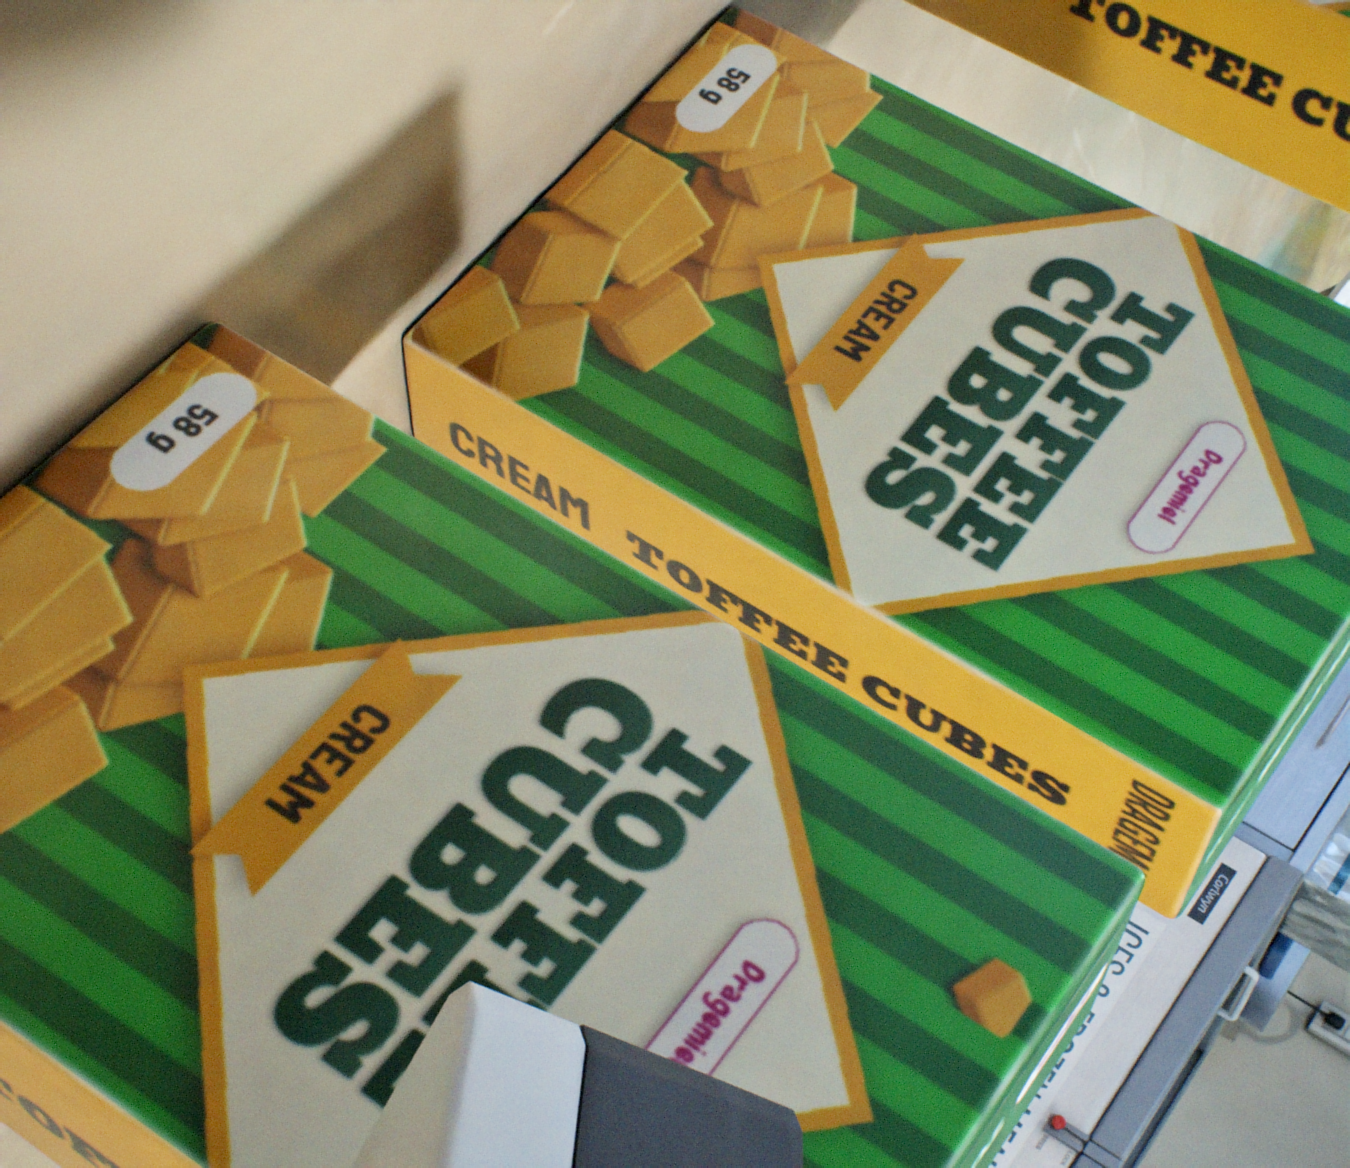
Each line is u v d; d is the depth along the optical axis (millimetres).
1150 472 220
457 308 230
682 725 176
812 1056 161
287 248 203
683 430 222
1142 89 261
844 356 227
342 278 213
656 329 229
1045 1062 176
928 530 216
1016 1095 169
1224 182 511
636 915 166
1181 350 228
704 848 170
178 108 180
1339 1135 4596
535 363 226
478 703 176
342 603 181
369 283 218
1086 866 171
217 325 198
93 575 181
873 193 239
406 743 173
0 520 184
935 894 169
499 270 232
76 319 183
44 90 166
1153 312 231
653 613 182
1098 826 214
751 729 176
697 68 248
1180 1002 3936
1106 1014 3918
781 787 173
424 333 228
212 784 171
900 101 246
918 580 213
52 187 172
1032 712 207
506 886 167
